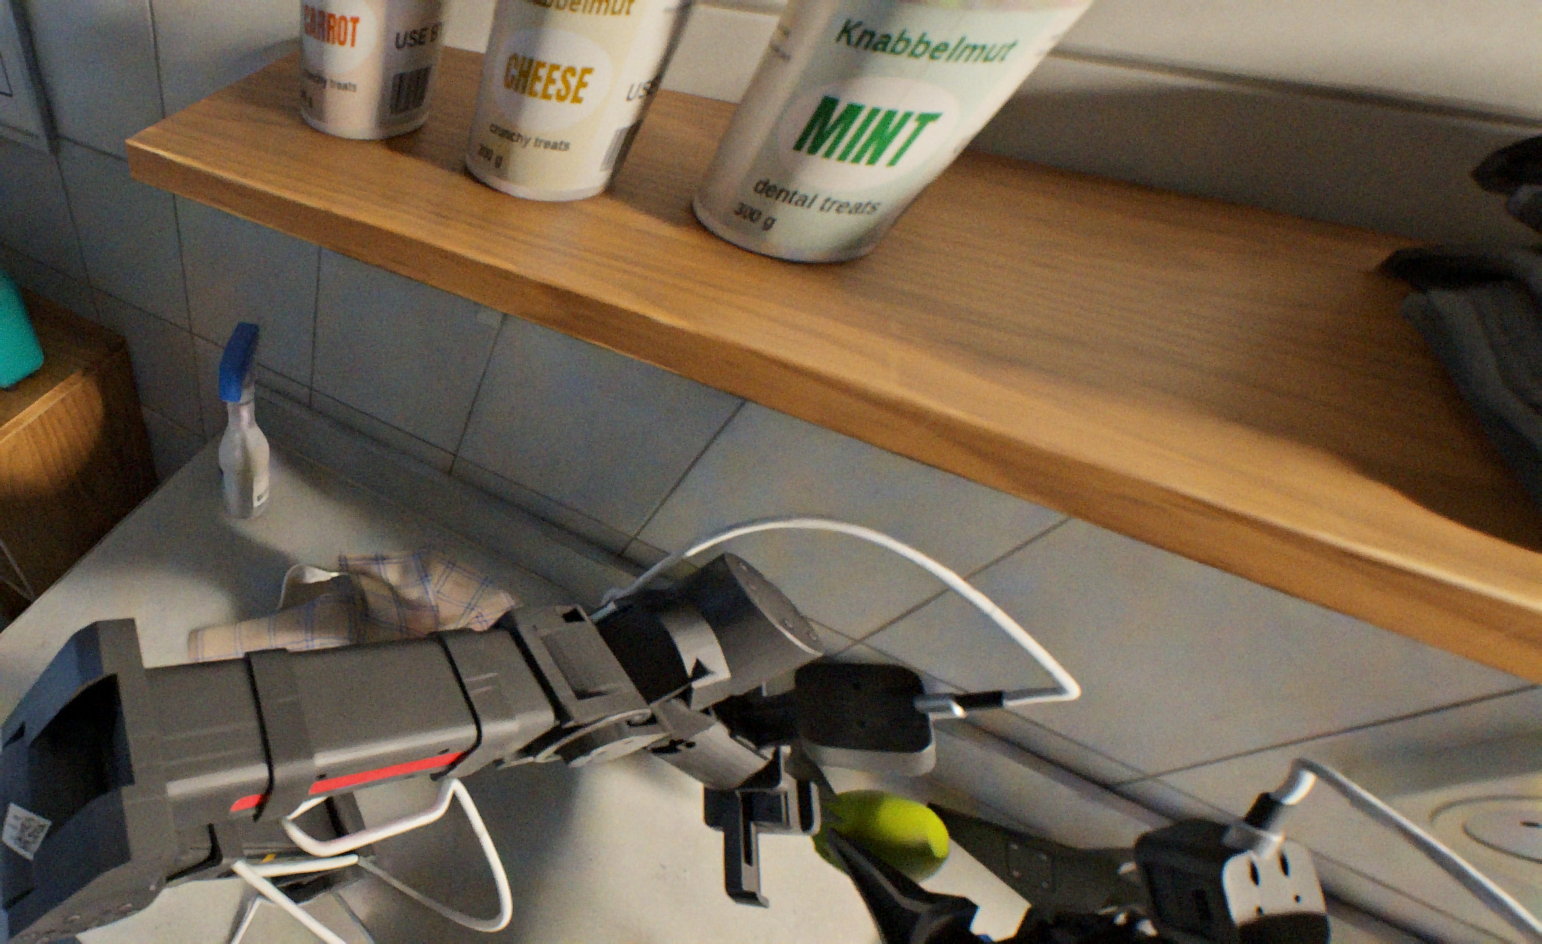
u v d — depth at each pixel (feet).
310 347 2.370
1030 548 1.410
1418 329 0.758
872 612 1.730
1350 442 0.659
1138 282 0.833
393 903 1.742
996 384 0.724
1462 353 0.684
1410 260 0.814
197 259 2.425
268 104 1.257
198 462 2.748
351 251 1.035
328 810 1.418
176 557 2.451
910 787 1.886
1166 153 0.965
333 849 0.853
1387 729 1.249
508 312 0.939
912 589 1.625
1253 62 0.875
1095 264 0.860
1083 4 0.647
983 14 0.644
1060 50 0.962
